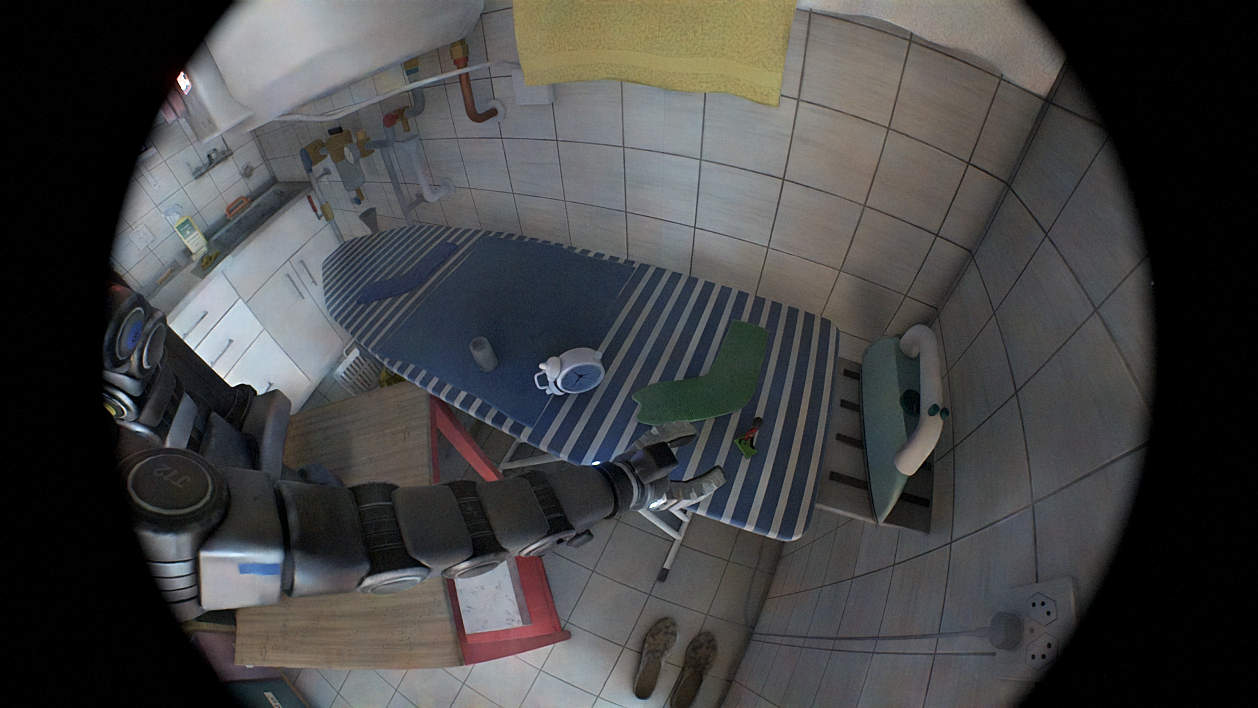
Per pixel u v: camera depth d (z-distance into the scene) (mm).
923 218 503
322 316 1497
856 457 463
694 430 378
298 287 1315
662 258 842
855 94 420
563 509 243
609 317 611
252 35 184
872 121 438
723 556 1152
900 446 395
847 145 489
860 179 519
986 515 293
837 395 527
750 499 425
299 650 289
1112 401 158
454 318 621
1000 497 280
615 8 269
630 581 1113
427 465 495
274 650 279
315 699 695
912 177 466
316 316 1461
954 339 509
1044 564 177
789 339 576
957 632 225
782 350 563
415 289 676
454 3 328
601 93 596
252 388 354
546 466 1378
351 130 885
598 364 491
